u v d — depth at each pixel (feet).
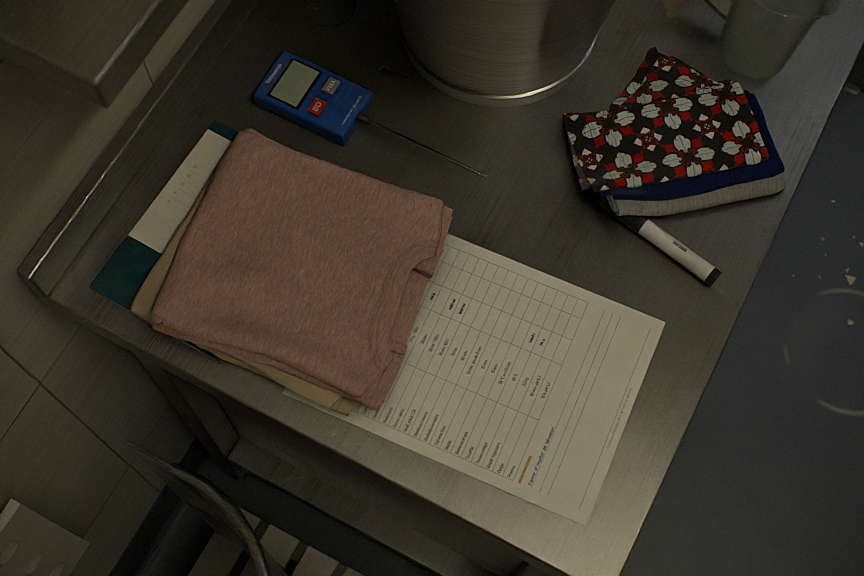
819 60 3.795
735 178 3.522
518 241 3.523
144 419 4.984
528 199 3.579
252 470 5.479
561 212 3.563
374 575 5.936
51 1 2.077
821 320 6.522
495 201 3.575
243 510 5.470
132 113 3.493
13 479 4.024
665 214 3.524
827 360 6.430
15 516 3.831
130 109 3.560
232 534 4.652
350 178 3.474
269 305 3.324
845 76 3.772
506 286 3.461
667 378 3.358
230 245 3.415
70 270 3.463
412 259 3.412
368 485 4.913
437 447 3.265
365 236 3.456
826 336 6.485
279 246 3.411
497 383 3.342
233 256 3.393
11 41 2.044
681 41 3.816
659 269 3.493
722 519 6.075
